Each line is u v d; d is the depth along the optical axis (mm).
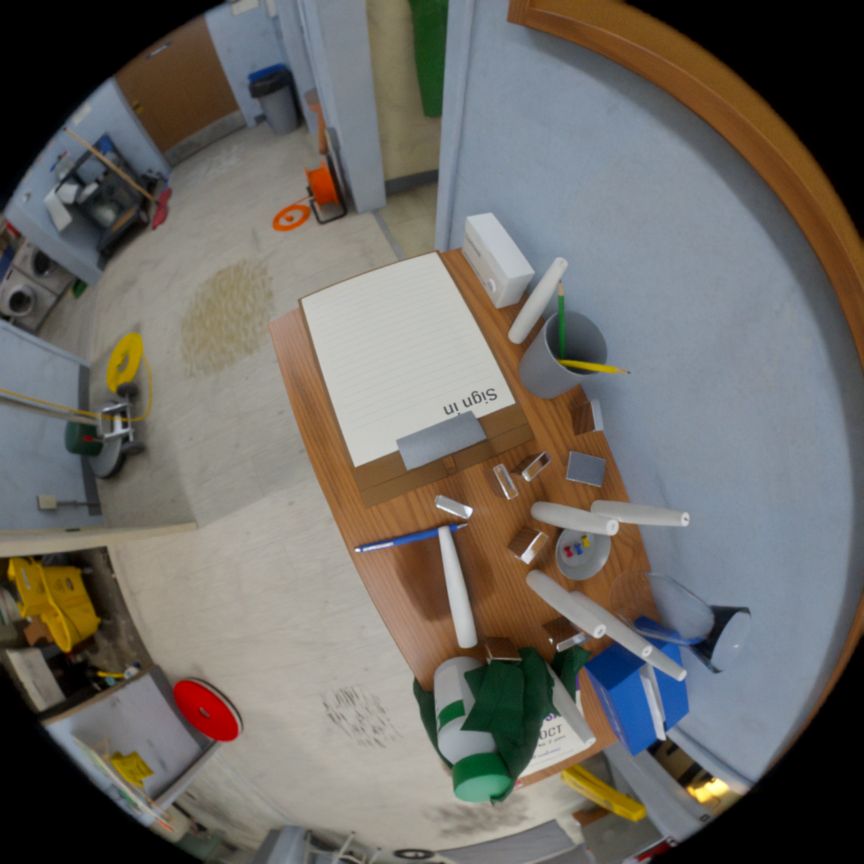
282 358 382
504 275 327
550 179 235
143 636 956
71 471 903
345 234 1281
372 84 614
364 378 373
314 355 380
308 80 984
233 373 1168
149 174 1241
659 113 85
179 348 1188
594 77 99
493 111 224
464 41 144
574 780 724
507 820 793
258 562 1054
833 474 74
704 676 229
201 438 1124
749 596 165
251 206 1334
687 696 238
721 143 62
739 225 93
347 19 279
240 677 961
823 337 65
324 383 374
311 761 887
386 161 1109
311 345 382
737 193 79
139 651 935
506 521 355
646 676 264
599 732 298
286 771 860
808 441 97
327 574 1055
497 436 367
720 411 180
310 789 839
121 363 1167
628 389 295
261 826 688
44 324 1261
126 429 1028
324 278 1238
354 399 369
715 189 93
